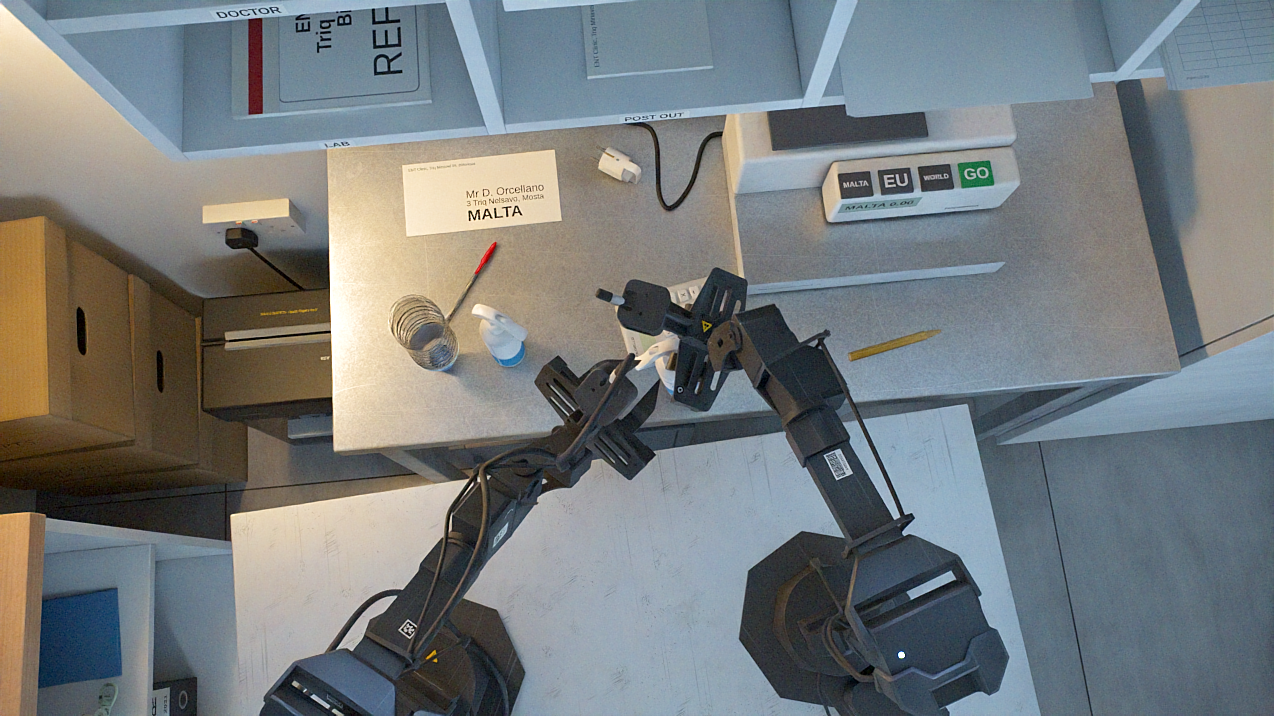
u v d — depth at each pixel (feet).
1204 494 7.078
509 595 3.906
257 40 2.720
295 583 3.916
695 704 3.810
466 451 5.596
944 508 3.990
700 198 4.447
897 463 4.033
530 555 3.943
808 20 2.556
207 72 2.718
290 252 6.051
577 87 2.708
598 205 4.438
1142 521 7.032
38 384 4.649
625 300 3.107
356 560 3.938
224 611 6.501
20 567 4.056
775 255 4.225
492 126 2.682
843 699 3.787
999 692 3.821
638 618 3.886
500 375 4.251
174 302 6.746
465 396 4.229
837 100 2.727
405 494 4.000
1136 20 2.601
